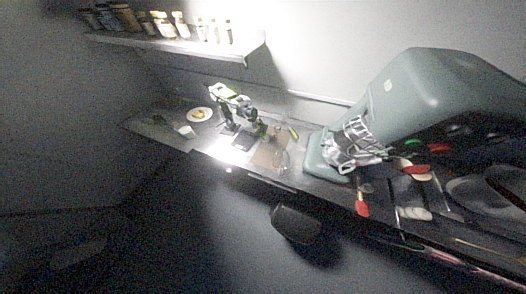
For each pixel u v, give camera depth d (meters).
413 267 1.081
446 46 0.393
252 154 0.814
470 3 0.321
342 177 0.642
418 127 0.255
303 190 0.669
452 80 0.234
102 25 0.702
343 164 0.533
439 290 0.999
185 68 0.924
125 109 1.061
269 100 0.880
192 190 1.513
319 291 1.005
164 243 1.206
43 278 0.847
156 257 1.145
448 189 0.576
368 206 0.617
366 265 1.093
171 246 1.192
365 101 0.481
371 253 1.140
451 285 1.014
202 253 1.157
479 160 0.674
